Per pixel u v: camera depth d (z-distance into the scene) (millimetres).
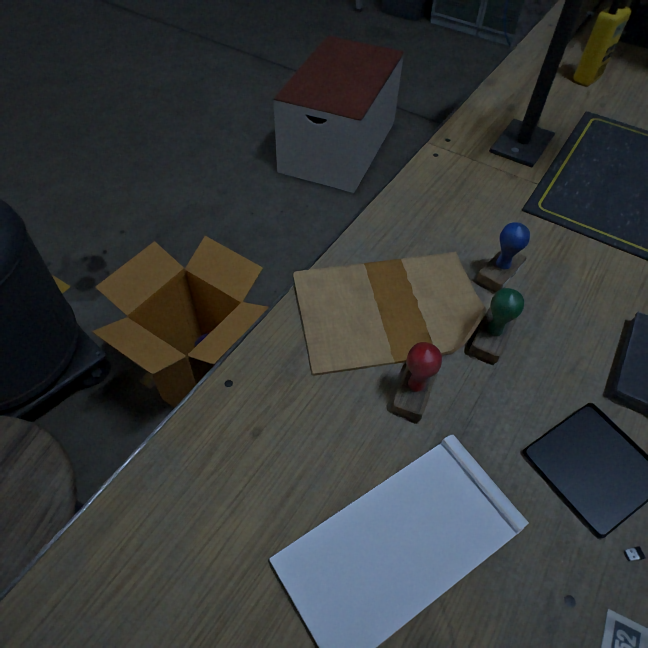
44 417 1570
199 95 2650
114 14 3170
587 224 715
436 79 2792
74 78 2723
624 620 430
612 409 549
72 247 1995
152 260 1367
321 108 1988
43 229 2050
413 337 593
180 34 3035
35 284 1285
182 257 1976
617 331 611
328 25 3141
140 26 3084
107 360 1617
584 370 578
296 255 1994
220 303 1402
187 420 532
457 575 441
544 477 500
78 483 1453
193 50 2925
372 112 2082
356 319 608
